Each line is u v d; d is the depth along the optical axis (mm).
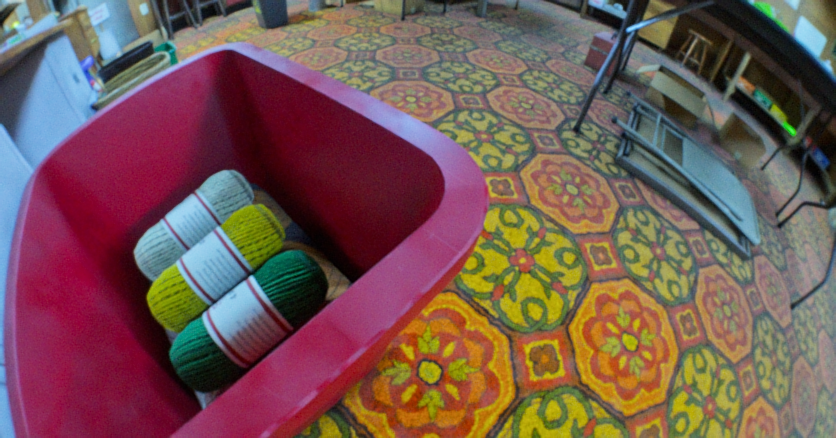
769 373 401
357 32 1649
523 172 868
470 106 1091
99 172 297
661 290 619
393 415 471
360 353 120
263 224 320
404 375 519
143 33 2017
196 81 362
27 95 335
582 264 673
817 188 1177
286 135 358
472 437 445
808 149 604
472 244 161
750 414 350
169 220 309
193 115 387
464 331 574
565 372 514
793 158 1435
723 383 432
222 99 411
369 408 478
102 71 641
